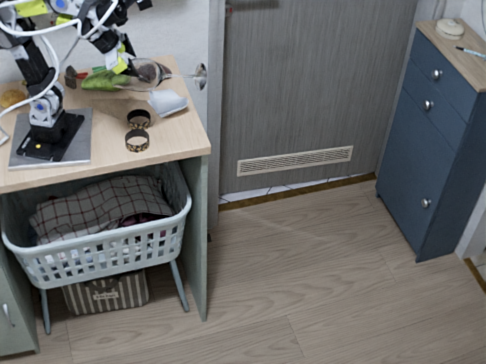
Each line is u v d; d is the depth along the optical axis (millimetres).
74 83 1726
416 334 2228
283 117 2452
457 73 1926
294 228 2574
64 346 2115
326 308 2300
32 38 1385
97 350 2115
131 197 1950
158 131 1624
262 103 2373
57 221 1891
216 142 2232
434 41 2007
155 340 2163
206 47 1929
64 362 2069
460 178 2140
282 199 2688
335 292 2354
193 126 1645
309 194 2717
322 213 2642
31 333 1986
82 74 1781
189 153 1588
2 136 1582
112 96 1721
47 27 1692
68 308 2231
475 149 2047
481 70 1899
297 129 2518
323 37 2218
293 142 2565
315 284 2377
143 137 1604
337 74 2361
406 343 2199
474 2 2066
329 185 2758
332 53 2281
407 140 2332
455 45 1996
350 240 2543
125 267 1908
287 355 2149
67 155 1521
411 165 2338
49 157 1500
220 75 2025
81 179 2053
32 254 1695
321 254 2484
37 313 2203
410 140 2310
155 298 2292
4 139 1539
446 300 2343
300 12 2116
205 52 1942
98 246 1983
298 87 2360
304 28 2170
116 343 2142
